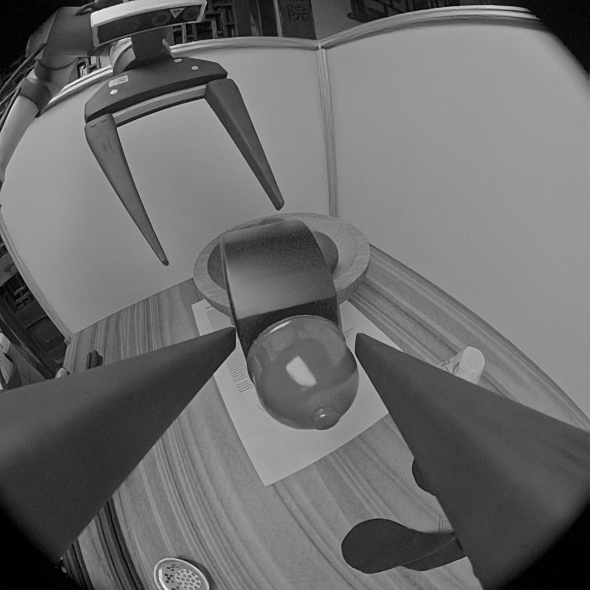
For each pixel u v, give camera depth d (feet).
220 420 1.045
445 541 0.394
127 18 0.179
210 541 0.557
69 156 0.964
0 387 0.289
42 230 1.073
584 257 0.517
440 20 0.509
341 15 1.544
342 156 1.932
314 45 1.263
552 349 0.792
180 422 1.032
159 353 0.178
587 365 0.536
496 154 0.799
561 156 0.457
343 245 1.373
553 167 0.528
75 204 1.172
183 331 1.544
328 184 2.209
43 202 0.987
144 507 0.638
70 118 0.812
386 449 0.848
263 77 1.359
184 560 0.455
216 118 1.414
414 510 0.593
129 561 0.357
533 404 0.750
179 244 1.822
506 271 1.028
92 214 1.293
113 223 1.429
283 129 1.706
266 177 0.504
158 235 1.686
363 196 1.949
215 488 0.769
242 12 1.202
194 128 1.381
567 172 0.464
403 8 1.623
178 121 1.291
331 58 1.346
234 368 1.287
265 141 1.702
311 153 1.951
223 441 0.957
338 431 0.956
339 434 0.944
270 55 1.252
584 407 0.513
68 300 1.451
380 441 0.884
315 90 1.596
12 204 0.795
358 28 0.917
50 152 0.845
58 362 2.123
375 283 1.716
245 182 1.827
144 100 0.403
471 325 1.282
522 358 0.990
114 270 1.607
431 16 0.501
